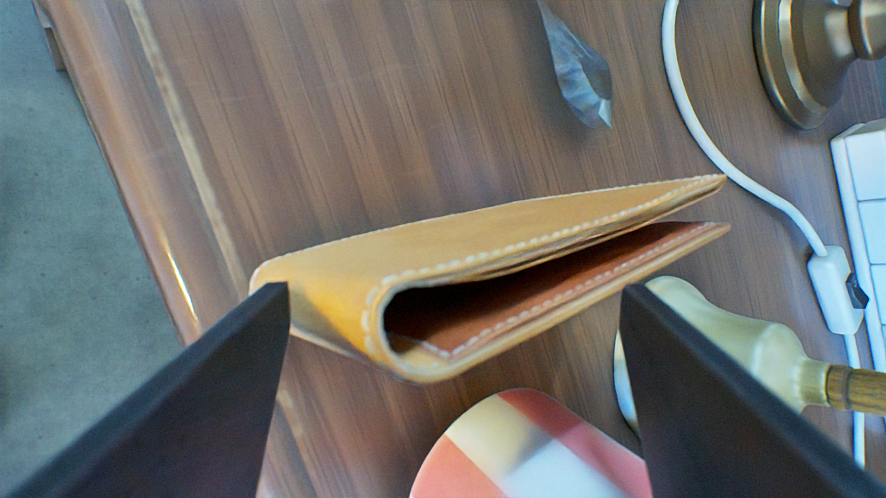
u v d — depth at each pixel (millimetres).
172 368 68
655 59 261
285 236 151
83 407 763
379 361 76
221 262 145
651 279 249
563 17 224
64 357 754
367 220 167
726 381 65
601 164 233
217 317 144
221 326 82
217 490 75
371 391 164
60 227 760
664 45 262
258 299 95
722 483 65
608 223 103
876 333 394
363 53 169
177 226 140
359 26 169
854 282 339
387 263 98
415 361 83
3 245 722
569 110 223
